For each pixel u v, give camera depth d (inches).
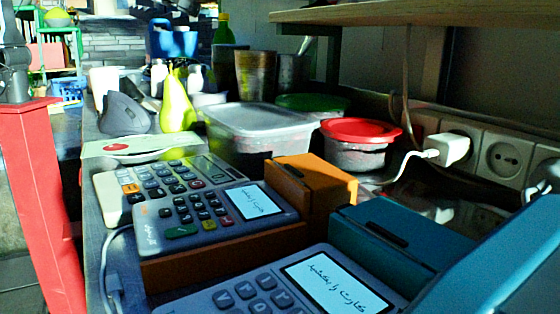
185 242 8.63
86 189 14.01
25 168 32.99
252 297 6.78
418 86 20.75
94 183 13.35
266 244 9.43
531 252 3.46
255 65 21.18
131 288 8.45
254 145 15.00
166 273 8.24
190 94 24.59
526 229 3.82
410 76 21.16
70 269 39.30
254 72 21.35
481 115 15.13
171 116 20.40
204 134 22.61
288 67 23.59
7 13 29.68
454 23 14.01
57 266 37.00
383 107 20.47
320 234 10.67
